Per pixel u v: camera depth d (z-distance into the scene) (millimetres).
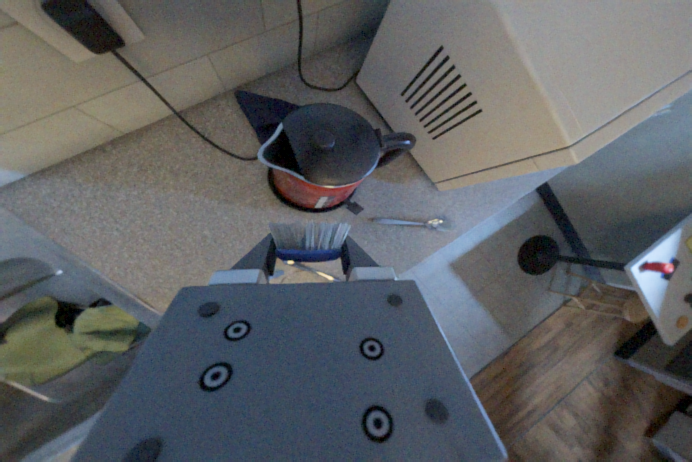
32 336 452
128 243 379
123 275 382
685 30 273
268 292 82
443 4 236
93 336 469
